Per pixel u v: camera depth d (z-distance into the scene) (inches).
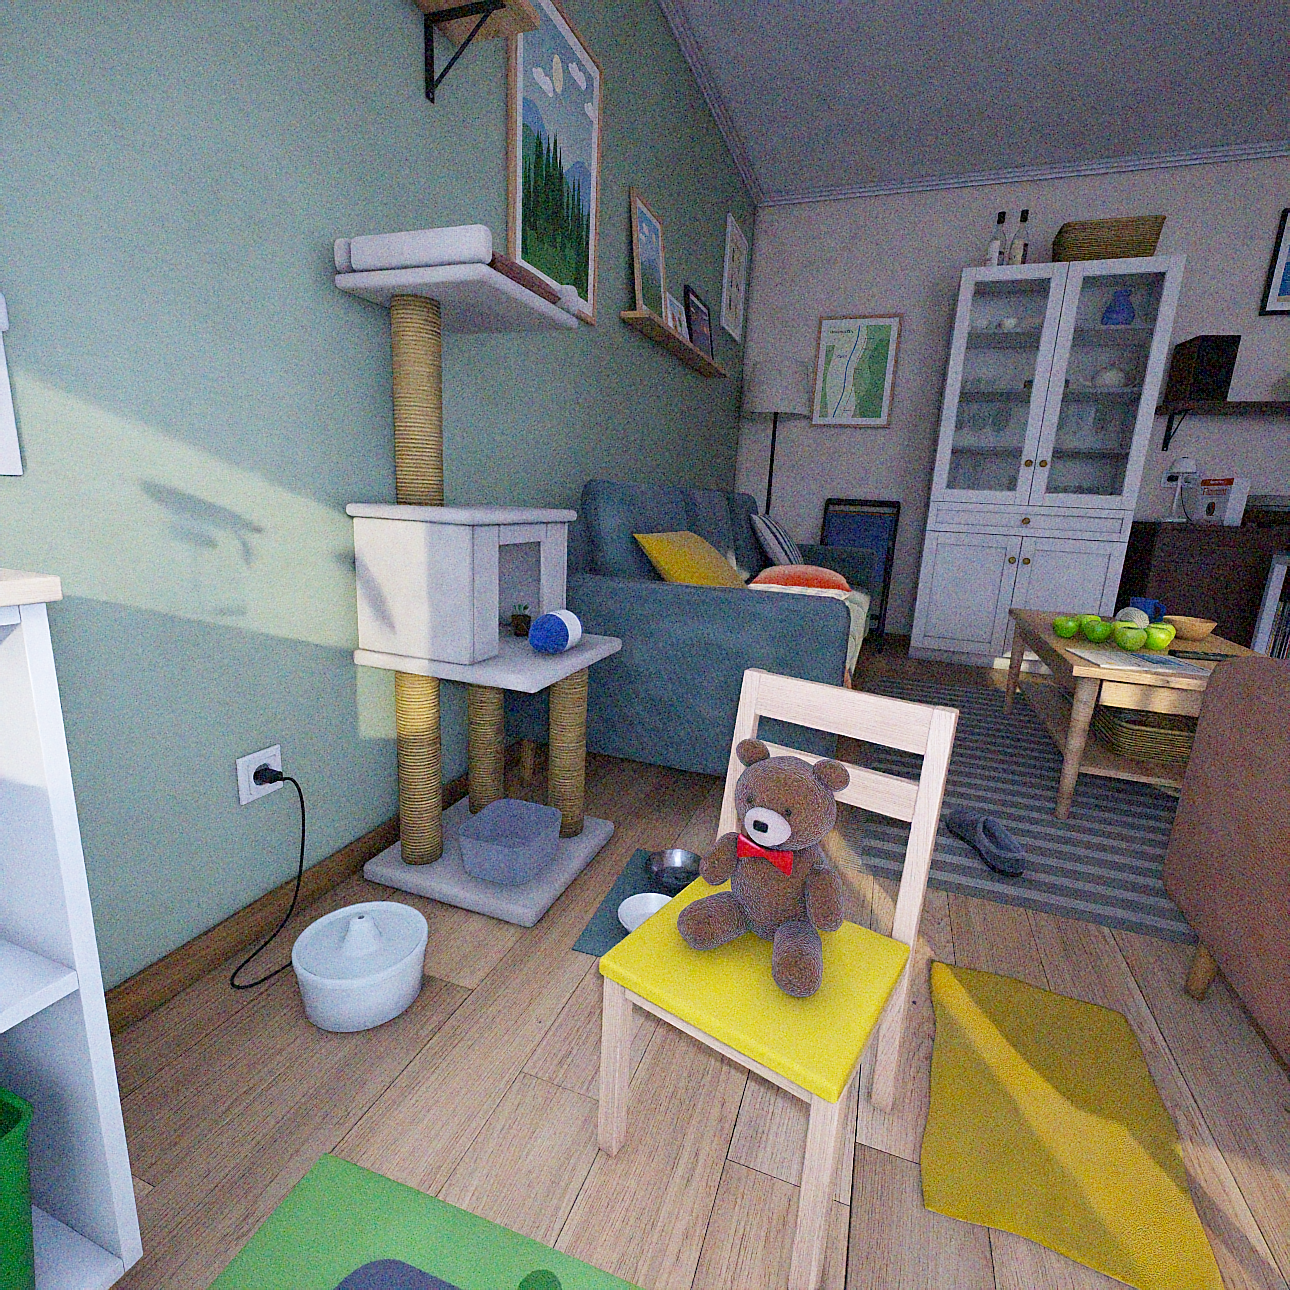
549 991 43.40
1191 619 87.13
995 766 85.32
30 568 32.20
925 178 137.76
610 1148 32.65
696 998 28.27
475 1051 38.49
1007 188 134.71
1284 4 87.63
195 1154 31.87
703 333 122.47
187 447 38.52
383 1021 39.99
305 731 49.08
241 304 40.51
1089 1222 30.67
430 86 52.68
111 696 36.32
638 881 56.06
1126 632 75.70
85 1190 26.17
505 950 47.06
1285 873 33.34
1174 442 133.10
